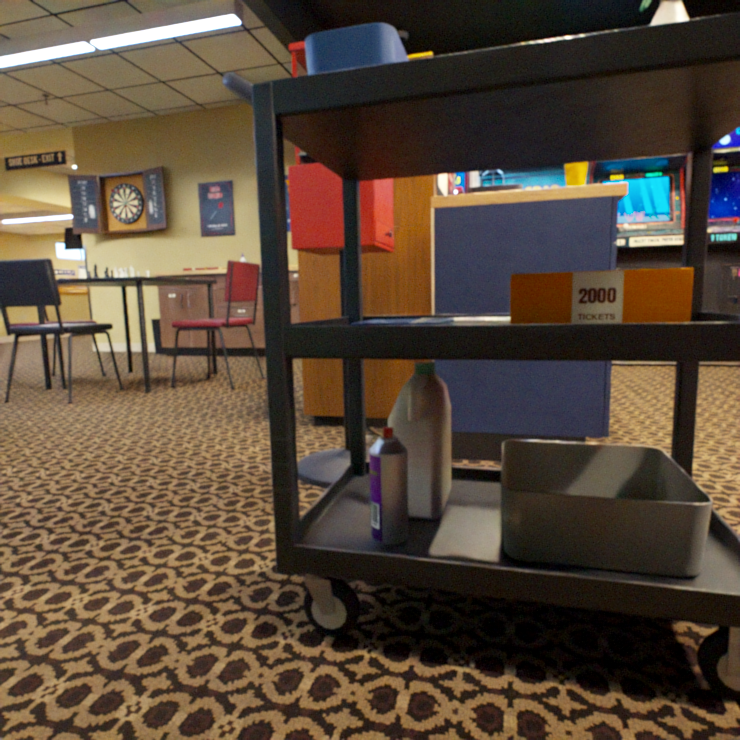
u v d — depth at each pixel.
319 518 0.996
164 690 0.758
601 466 1.039
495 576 0.747
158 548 1.199
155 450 2.002
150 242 5.990
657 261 3.864
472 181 3.977
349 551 0.803
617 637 0.852
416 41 4.409
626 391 2.980
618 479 1.032
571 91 0.673
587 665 0.789
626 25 4.226
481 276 1.701
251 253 5.679
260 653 0.833
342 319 1.134
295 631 0.887
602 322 0.726
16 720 0.710
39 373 4.391
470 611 0.932
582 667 0.785
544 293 0.742
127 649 0.850
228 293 3.311
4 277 2.950
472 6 3.897
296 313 5.075
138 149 5.867
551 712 0.702
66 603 0.986
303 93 0.724
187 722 0.700
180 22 3.659
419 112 0.736
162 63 4.511
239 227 5.675
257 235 5.632
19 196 7.856
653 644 0.833
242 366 4.546
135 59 4.426
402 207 2.092
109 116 5.750
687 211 0.989
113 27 3.799
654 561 0.762
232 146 5.569
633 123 0.806
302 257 2.232
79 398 3.163
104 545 1.220
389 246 1.659
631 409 2.516
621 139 0.888
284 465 0.809
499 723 0.686
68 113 5.632
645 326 0.651
